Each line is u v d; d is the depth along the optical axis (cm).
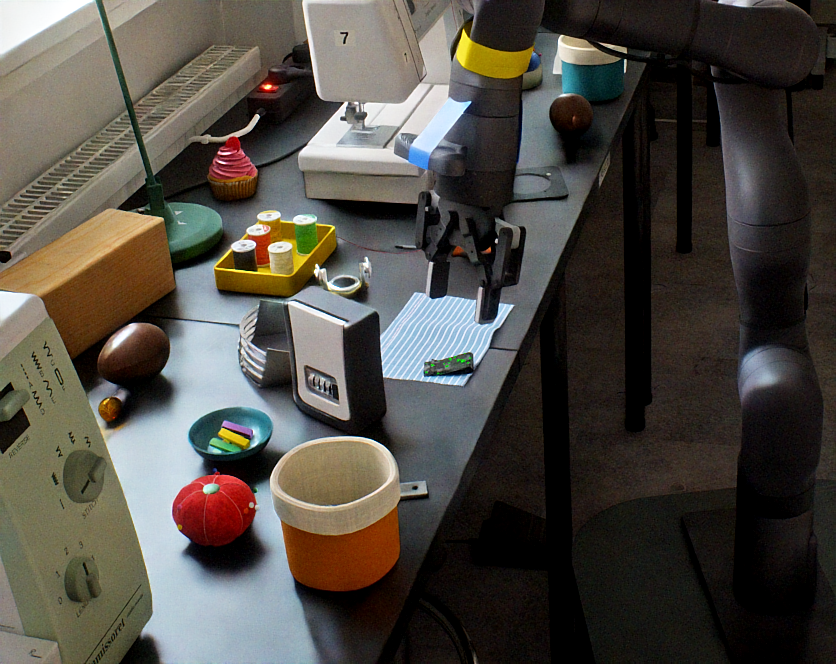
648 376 267.8
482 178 135.1
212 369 145.5
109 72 217.9
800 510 163.4
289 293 159.0
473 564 228.5
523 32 132.7
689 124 318.1
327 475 117.8
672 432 260.9
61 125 204.9
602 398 273.2
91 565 97.9
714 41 140.9
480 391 139.0
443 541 120.8
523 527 228.2
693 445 256.6
